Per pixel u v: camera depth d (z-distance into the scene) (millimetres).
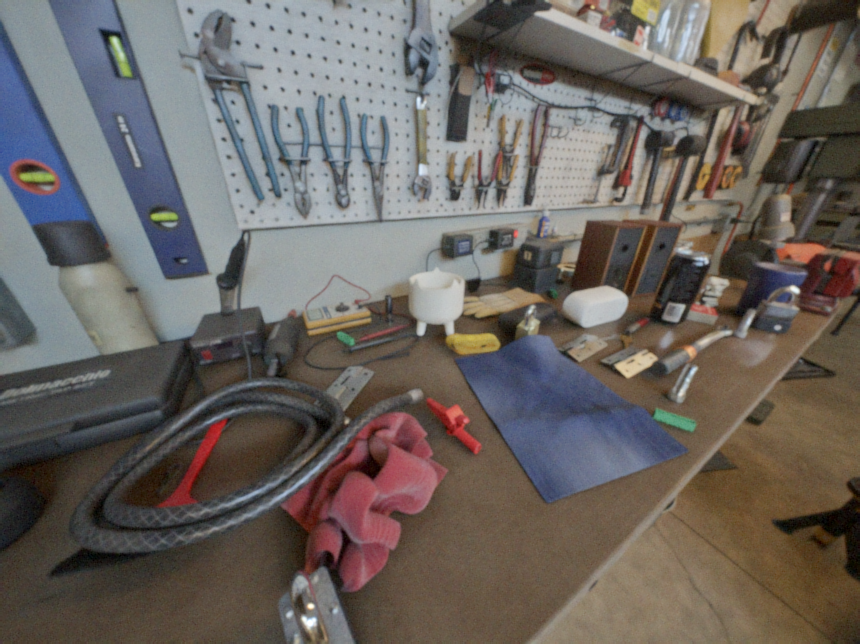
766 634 841
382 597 215
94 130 395
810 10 1109
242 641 193
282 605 169
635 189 1083
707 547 1048
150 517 208
